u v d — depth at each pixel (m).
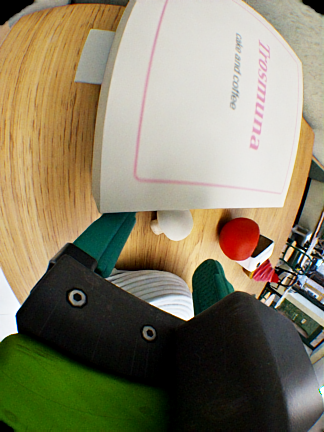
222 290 0.096
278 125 0.093
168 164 0.067
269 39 0.056
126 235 0.075
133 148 0.057
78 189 0.124
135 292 0.146
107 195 0.059
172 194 0.074
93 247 0.053
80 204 0.129
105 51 0.056
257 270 0.303
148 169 0.063
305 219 2.963
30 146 0.090
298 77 0.086
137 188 0.064
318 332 2.643
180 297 0.164
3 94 0.058
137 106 0.050
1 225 0.097
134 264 0.185
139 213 0.162
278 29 0.063
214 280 0.107
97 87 0.096
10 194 0.094
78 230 0.137
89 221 0.139
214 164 0.078
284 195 0.136
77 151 0.111
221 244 0.219
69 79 0.082
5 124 0.071
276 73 0.073
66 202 0.123
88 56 0.054
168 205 0.075
